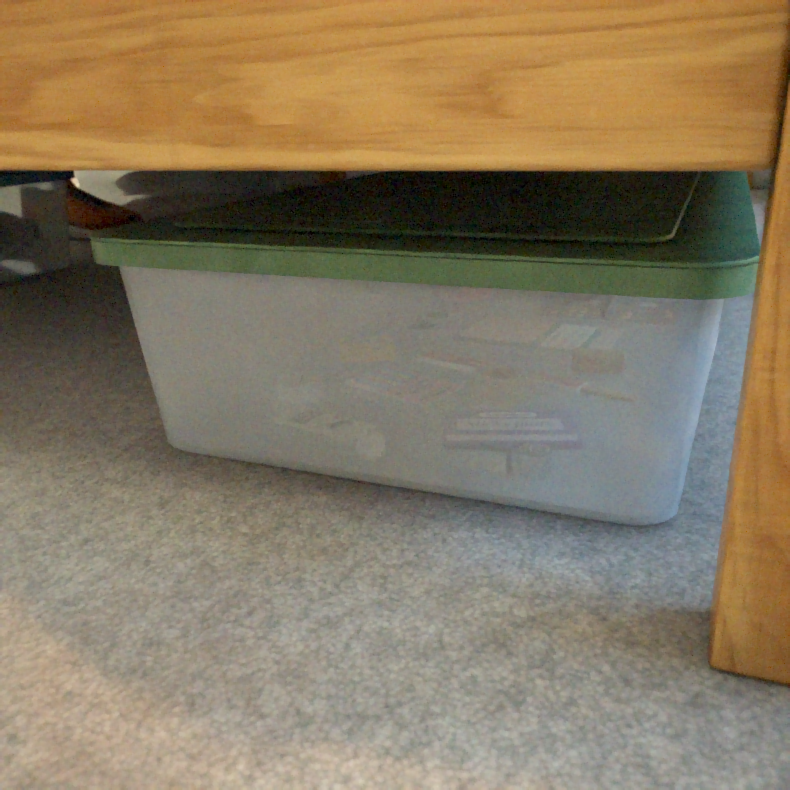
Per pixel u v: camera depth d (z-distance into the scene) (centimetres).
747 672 31.1
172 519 45.1
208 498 47.4
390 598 37.2
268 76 31.4
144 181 168.9
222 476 50.3
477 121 28.8
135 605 37.2
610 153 27.4
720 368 67.7
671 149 26.6
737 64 25.0
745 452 28.2
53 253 136.8
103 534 43.7
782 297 25.9
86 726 29.9
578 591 37.3
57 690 31.8
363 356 70.7
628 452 51.9
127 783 27.3
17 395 66.3
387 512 45.1
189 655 33.7
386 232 44.0
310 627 35.2
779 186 24.9
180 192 162.7
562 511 44.6
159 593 38.1
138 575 39.7
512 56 27.6
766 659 30.6
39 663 33.4
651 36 25.7
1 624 36.1
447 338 79.0
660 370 67.6
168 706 30.8
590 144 27.5
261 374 69.8
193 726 29.7
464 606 36.4
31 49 35.4
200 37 32.0
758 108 25.2
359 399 63.0
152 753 28.5
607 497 46.1
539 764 27.5
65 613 36.8
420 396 61.8
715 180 69.3
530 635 34.3
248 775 27.4
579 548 40.9
